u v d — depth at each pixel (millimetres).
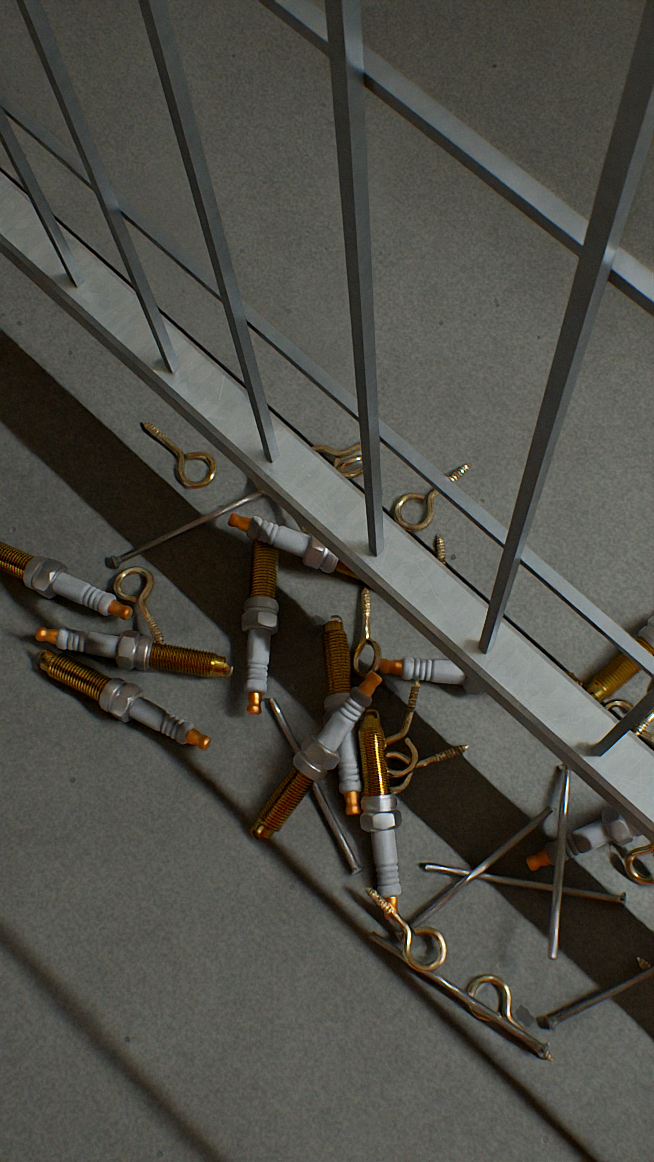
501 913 490
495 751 505
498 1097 473
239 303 345
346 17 186
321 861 497
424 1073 476
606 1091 472
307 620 522
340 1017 482
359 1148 470
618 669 501
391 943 485
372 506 394
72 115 320
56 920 495
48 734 514
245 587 526
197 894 496
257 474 456
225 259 322
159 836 502
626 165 161
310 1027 482
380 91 202
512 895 491
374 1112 473
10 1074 481
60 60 303
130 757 510
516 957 485
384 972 486
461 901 491
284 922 492
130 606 526
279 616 523
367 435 339
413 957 479
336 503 449
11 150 393
